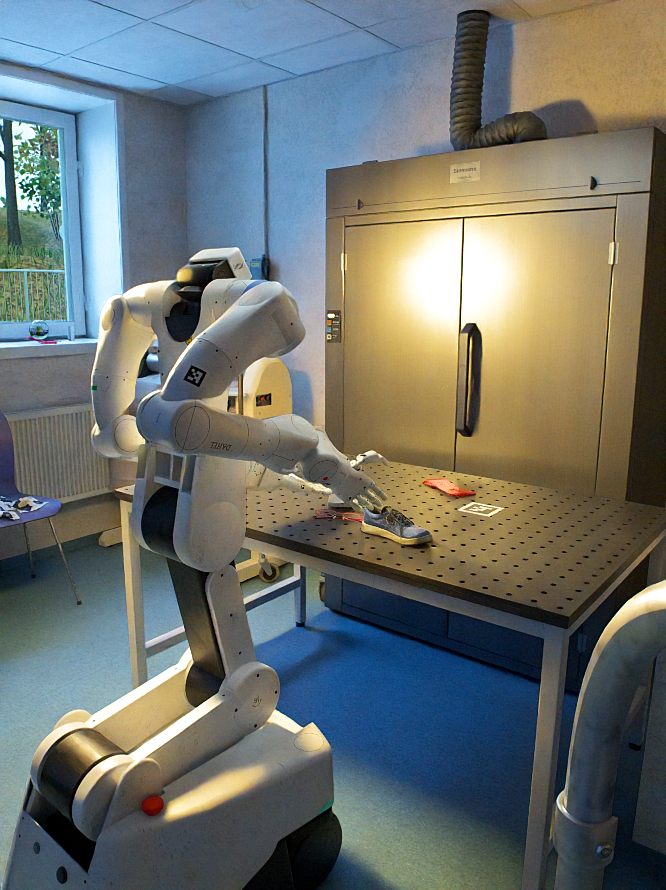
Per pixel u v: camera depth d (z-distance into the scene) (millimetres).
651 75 2403
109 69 3225
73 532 3702
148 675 2472
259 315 1158
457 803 1834
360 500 1556
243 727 1513
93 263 3870
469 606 1404
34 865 1323
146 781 1290
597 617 2243
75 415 3517
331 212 2660
